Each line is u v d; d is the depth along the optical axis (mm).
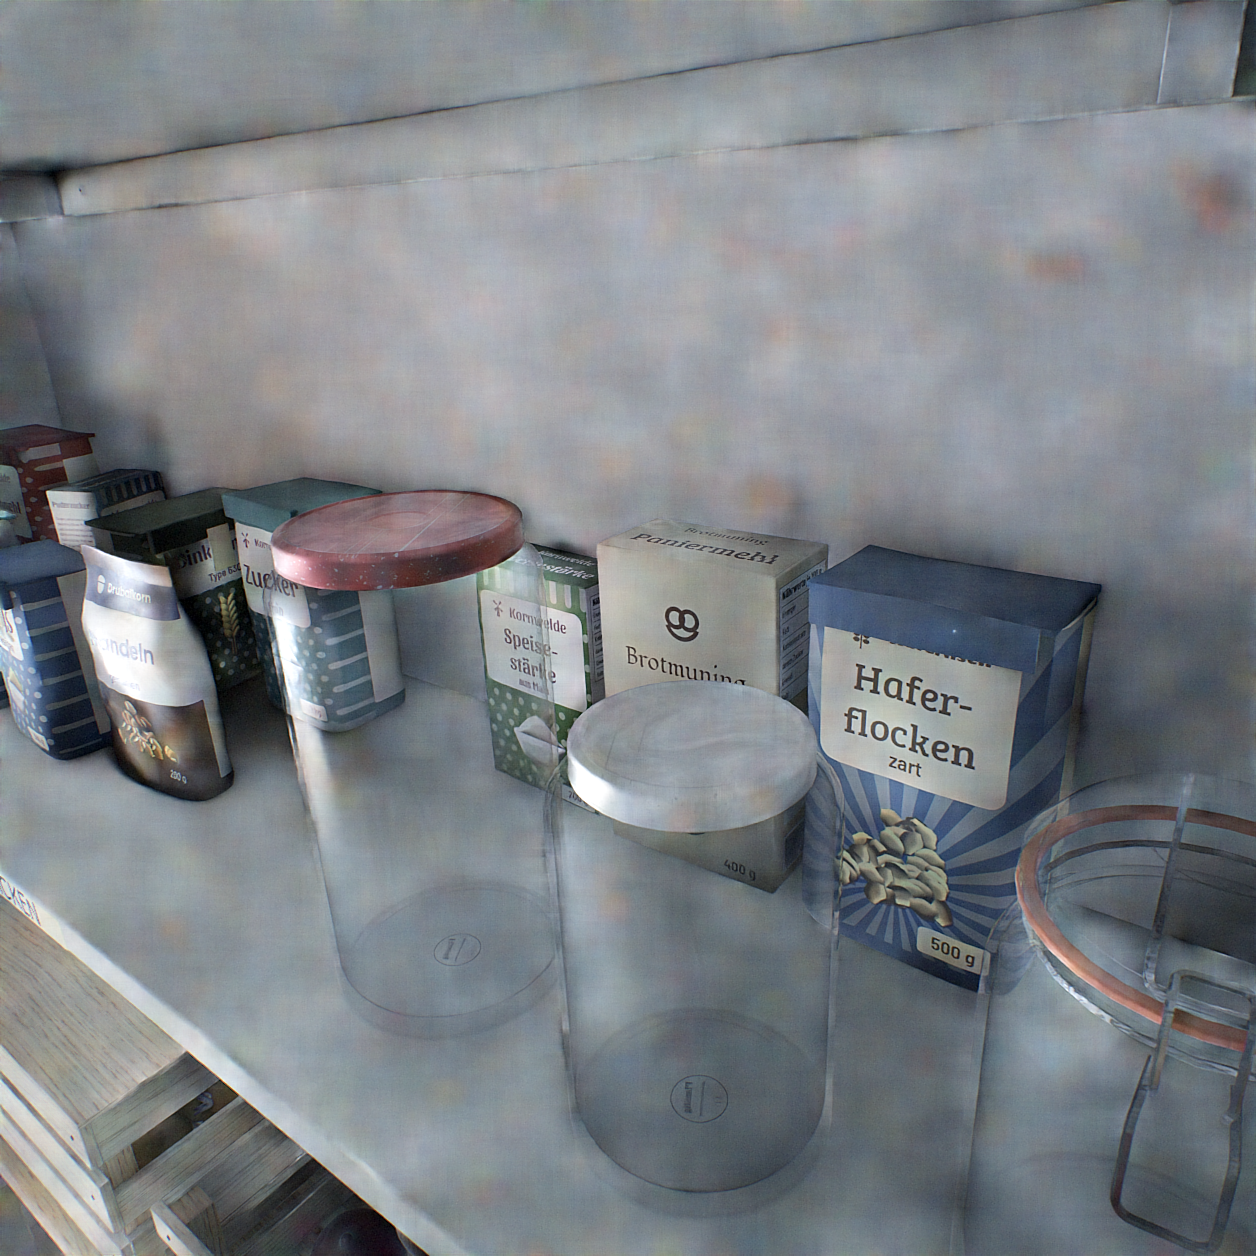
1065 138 377
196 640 568
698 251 490
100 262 848
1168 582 406
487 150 524
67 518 810
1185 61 327
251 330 744
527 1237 330
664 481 549
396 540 358
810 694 431
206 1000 440
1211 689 409
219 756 594
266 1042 416
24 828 580
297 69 393
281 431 763
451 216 583
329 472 742
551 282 553
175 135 598
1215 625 400
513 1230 332
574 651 531
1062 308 397
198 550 704
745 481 516
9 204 871
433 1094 386
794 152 444
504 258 568
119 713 606
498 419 614
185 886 520
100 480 830
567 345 560
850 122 404
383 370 666
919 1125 363
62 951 848
